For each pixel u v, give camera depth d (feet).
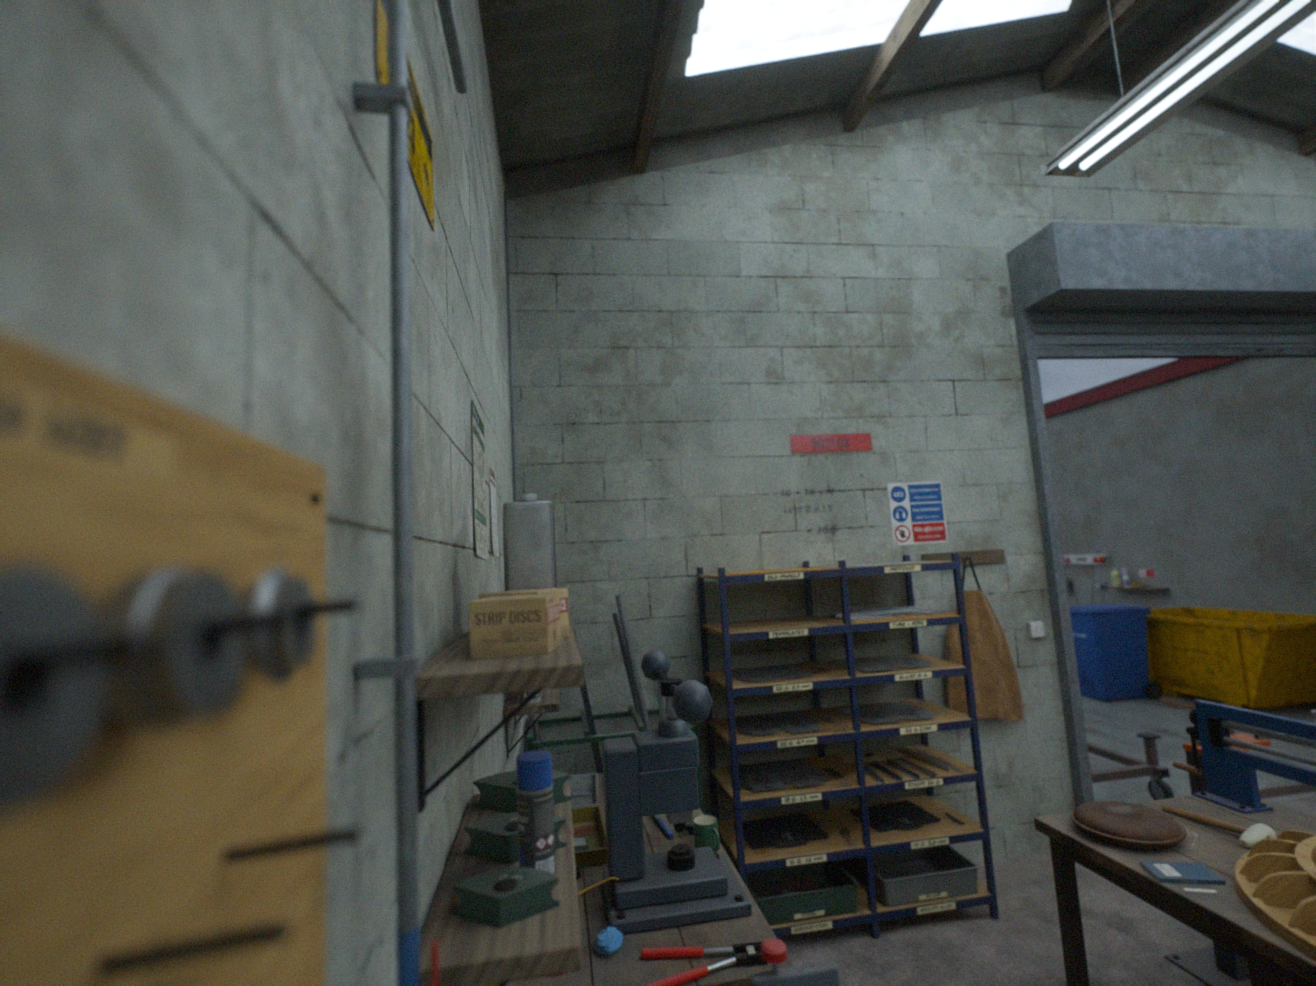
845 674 10.750
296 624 1.269
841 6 10.816
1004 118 14.386
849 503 12.717
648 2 9.618
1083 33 13.447
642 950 5.093
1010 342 13.721
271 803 1.362
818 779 10.563
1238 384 24.098
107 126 1.038
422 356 3.573
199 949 0.859
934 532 12.903
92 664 0.600
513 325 12.105
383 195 2.824
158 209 1.167
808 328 13.034
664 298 12.635
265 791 1.337
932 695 12.500
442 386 4.190
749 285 12.949
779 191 13.301
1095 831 6.837
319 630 1.675
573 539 11.800
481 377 6.631
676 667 11.804
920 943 9.871
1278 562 22.996
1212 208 14.987
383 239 2.806
